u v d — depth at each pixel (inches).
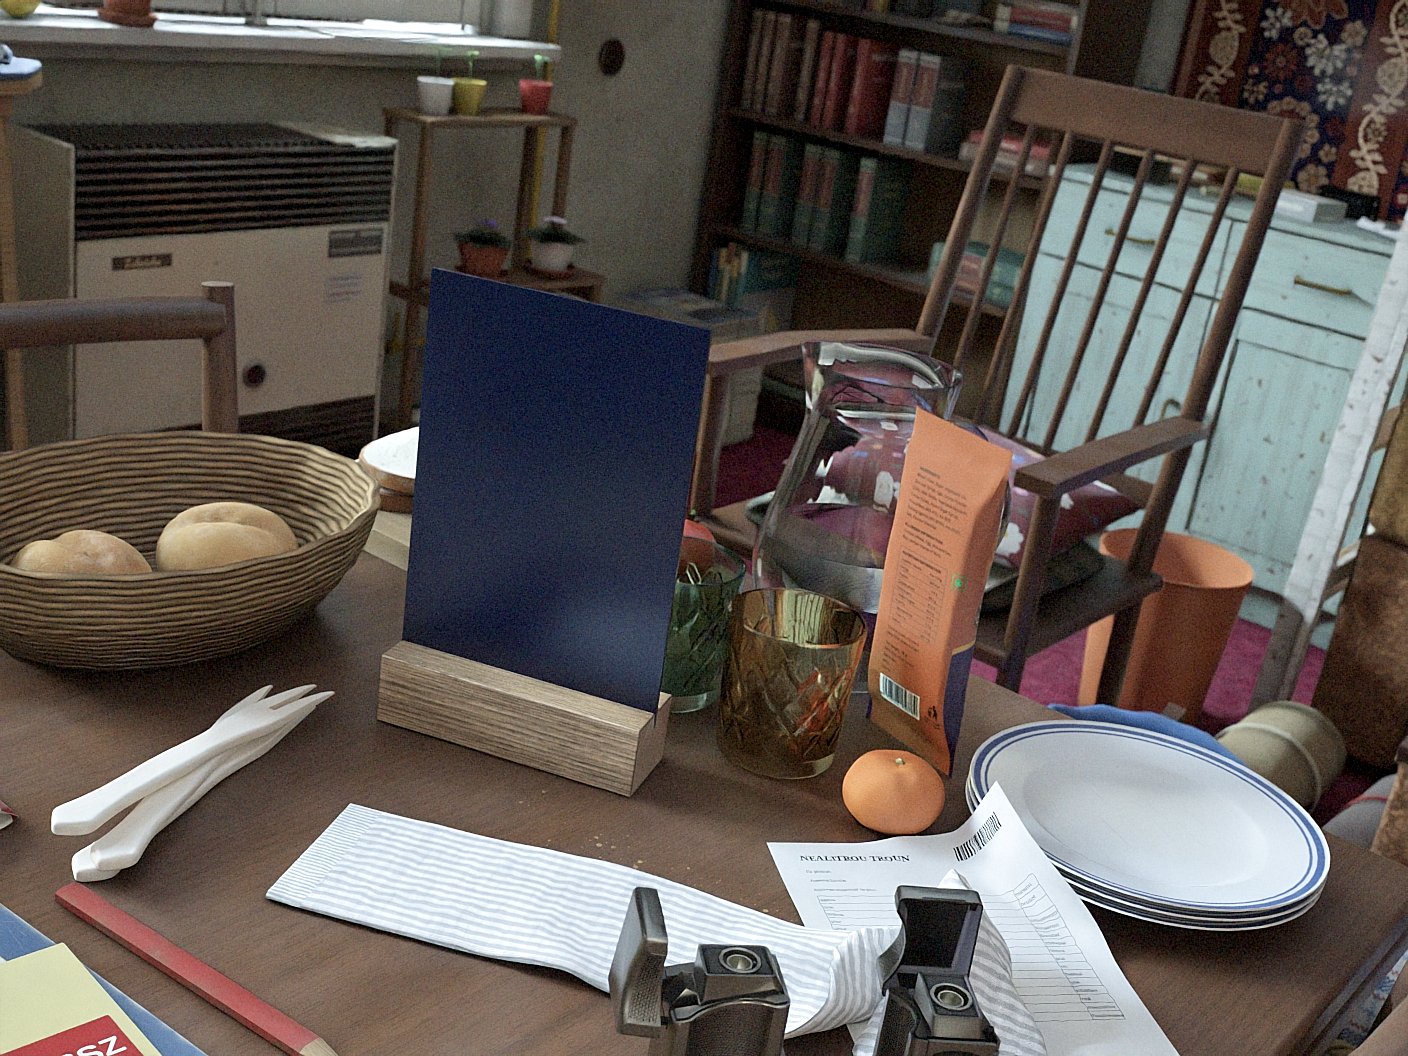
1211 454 129.60
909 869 32.98
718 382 87.24
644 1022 21.61
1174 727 72.73
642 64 149.62
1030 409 139.01
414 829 31.47
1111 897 31.30
